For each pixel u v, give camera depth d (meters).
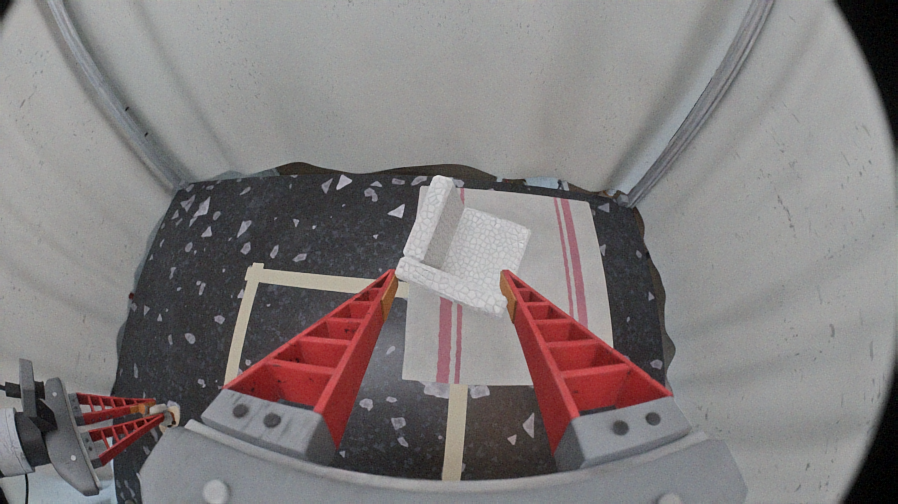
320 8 0.222
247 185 0.496
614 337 0.356
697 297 0.290
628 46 0.223
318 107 0.367
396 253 0.422
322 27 0.245
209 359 0.344
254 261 0.419
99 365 0.266
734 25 0.105
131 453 0.239
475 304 0.131
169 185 0.500
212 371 0.336
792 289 0.114
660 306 1.277
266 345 0.359
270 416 0.054
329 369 0.074
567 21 0.216
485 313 0.131
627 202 0.448
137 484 0.210
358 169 0.485
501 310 0.128
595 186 0.463
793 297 0.114
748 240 0.196
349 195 0.473
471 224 0.186
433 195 0.145
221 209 0.472
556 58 0.265
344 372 0.075
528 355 0.094
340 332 0.104
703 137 0.259
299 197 0.475
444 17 0.253
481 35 0.271
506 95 0.339
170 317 0.371
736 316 0.208
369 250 0.425
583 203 0.463
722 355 0.216
